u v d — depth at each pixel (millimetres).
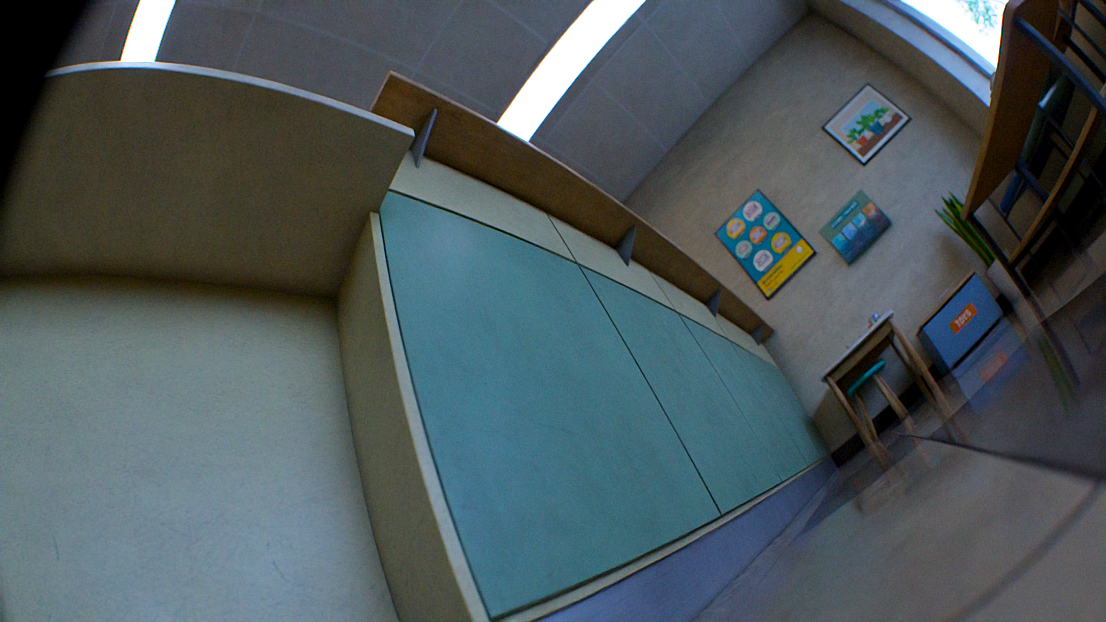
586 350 795
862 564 254
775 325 2923
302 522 411
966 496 189
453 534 373
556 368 680
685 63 2706
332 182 468
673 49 2552
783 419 1879
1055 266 759
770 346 2950
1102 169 628
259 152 351
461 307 587
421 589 395
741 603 456
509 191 1028
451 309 567
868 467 921
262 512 373
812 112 2605
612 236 1379
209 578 280
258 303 497
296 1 1035
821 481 1895
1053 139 944
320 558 407
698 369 1271
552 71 2305
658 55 2561
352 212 530
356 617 402
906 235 2250
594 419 673
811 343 2751
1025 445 157
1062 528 74
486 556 386
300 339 538
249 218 411
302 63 1382
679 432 886
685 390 1069
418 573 398
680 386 1059
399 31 1601
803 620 237
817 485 1766
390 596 451
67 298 162
